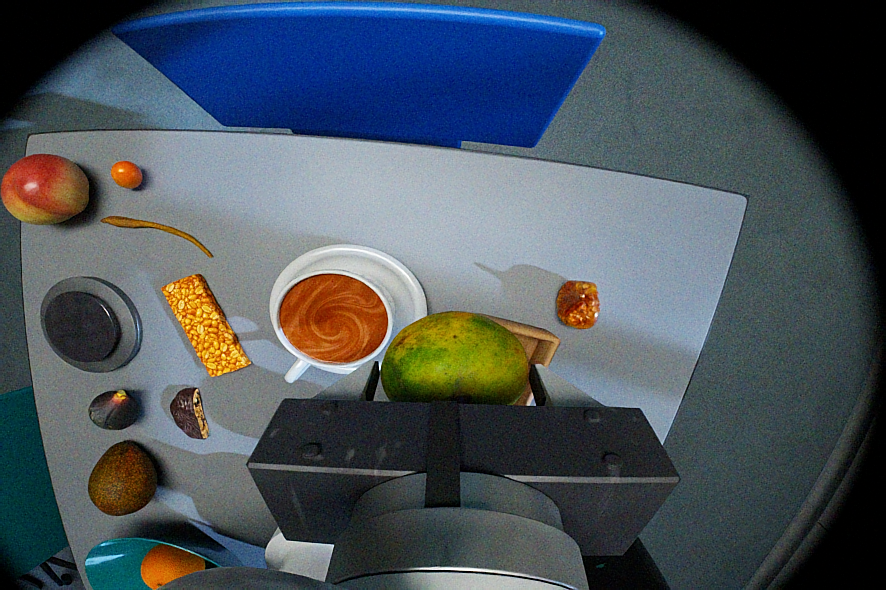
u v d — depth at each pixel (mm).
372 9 264
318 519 150
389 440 140
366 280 312
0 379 1335
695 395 1127
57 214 347
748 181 948
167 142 365
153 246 397
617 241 358
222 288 403
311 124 484
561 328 385
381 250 379
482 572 91
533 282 375
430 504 112
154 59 337
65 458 489
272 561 406
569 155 979
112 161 375
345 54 325
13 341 1282
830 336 1037
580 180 346
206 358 411
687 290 364
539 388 201
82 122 1048
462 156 349
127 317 409
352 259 372
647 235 354
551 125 962
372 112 437
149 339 427
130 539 437
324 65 345
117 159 374
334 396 193
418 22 271
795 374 1080
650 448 131
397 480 126
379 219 371
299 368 342
